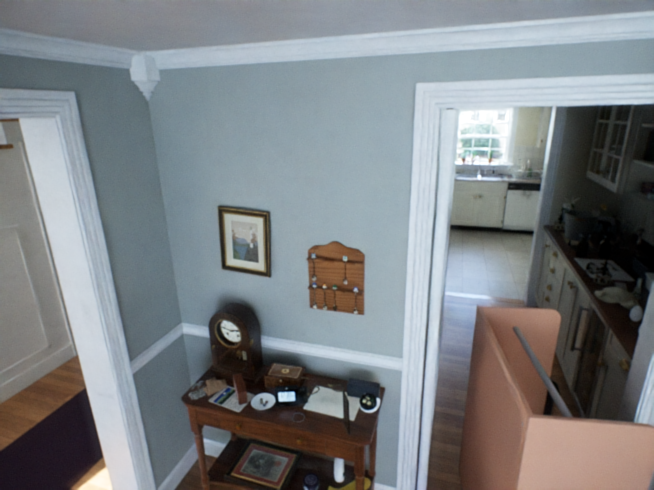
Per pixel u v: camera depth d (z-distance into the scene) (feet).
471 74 4.758
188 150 6.276
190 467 8.032
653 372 5.124
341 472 6.675
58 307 11.291
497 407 5.413
